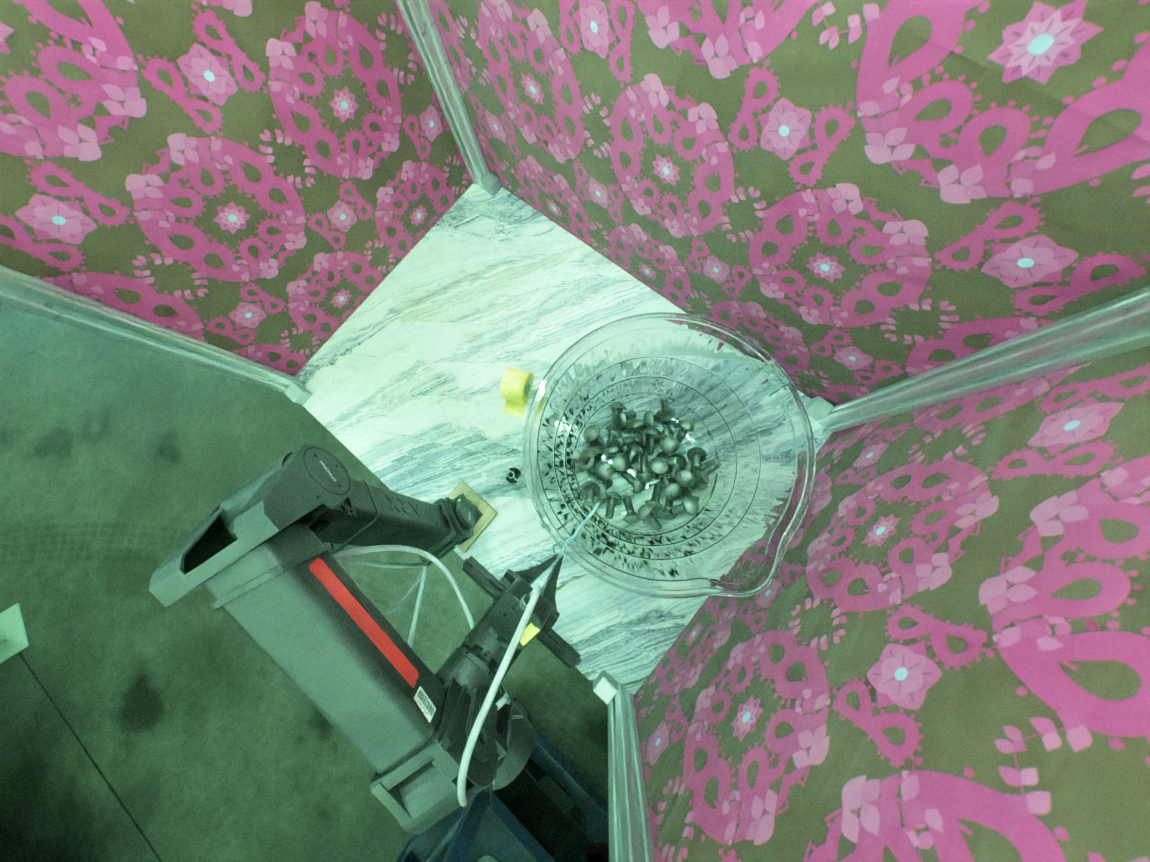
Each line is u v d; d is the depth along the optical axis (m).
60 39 0.343
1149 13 0.191
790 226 0.424
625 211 0.598
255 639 0.258
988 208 0.296
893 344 0.459
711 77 0.354
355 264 0.719
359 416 0.742
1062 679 0.191
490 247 0.785
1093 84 0.219
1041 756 0.179
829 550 0.431
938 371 0.434
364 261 0.730
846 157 0.333
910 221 0.339
